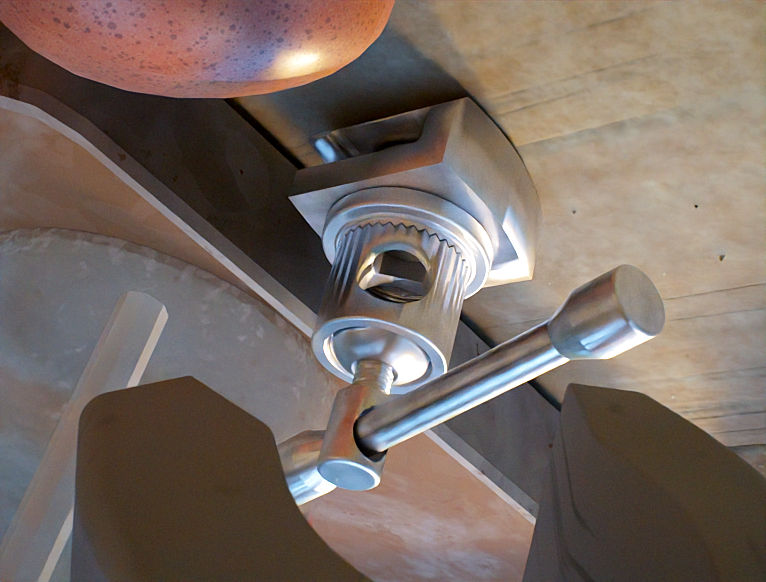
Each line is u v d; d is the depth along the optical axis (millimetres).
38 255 431
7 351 497
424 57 309
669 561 189
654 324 249
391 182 308
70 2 230
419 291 327
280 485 180
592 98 302
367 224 311
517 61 301
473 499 483
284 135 348
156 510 172
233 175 332
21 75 300
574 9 282
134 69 240
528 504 387
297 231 344
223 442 192
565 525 218
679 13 275
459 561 532
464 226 309
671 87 292
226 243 323
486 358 268
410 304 298
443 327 302
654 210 328
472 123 310
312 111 337
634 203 328
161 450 189
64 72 303
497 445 384
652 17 278
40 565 699
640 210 329
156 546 165
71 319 461
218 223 323
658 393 396
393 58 312
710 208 323
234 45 237
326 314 302
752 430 398
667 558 189
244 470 183
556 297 372
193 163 322
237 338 437
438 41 302
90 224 406
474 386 270
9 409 542
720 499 190
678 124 301
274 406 469
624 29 284
